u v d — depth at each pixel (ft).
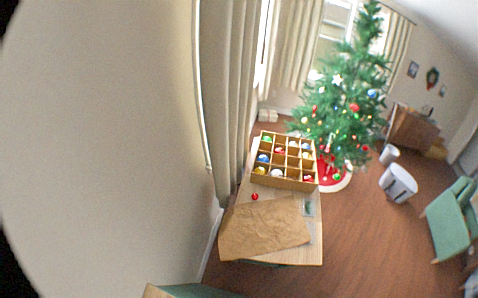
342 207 4.405
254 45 1.775
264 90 5.818
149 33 0.731
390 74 5.595
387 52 4.977
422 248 2.416
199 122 1.863
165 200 1.314
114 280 0.435
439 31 2.826
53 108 0.242
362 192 4.885
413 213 3.791
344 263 2.870
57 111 0.267
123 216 0.730
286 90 7.996
